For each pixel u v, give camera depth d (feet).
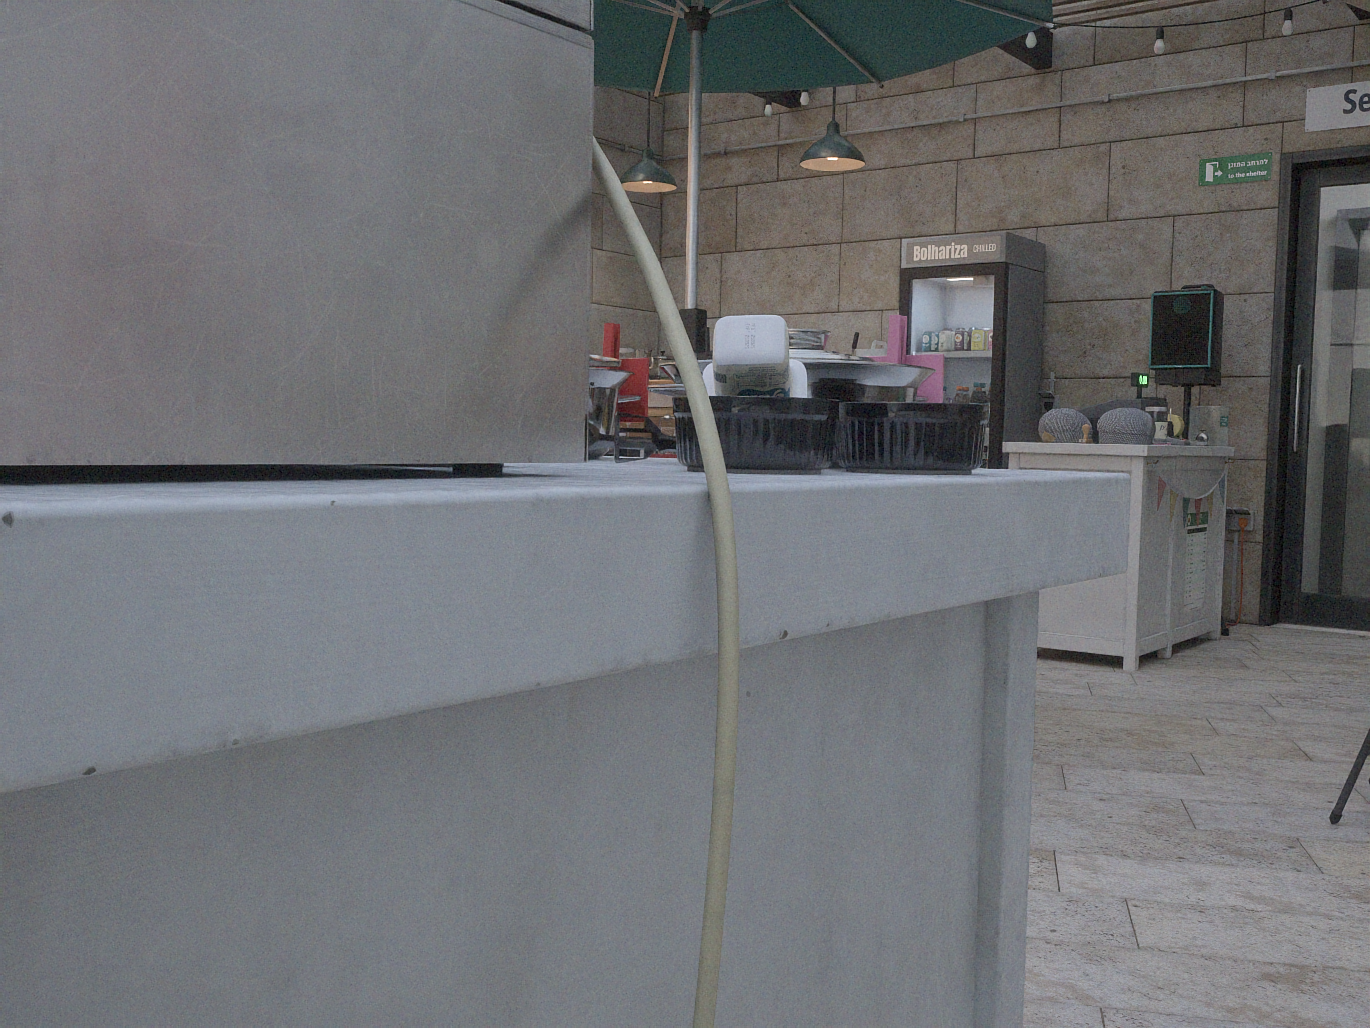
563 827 1.901
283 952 1.531
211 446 1.454
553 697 1.869
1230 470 21.579
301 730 1.233
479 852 1.771
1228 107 21.388
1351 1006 6.803
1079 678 16.196
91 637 1.065
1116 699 14.900
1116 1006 6.745
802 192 26.225
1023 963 3.115
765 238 26.785
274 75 1.493
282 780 1.517
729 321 2.510
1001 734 2.985
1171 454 17.262
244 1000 1.492
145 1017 1.397
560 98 1.856
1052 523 2.618
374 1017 1.643
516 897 1.832
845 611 2.003
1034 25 13.678
